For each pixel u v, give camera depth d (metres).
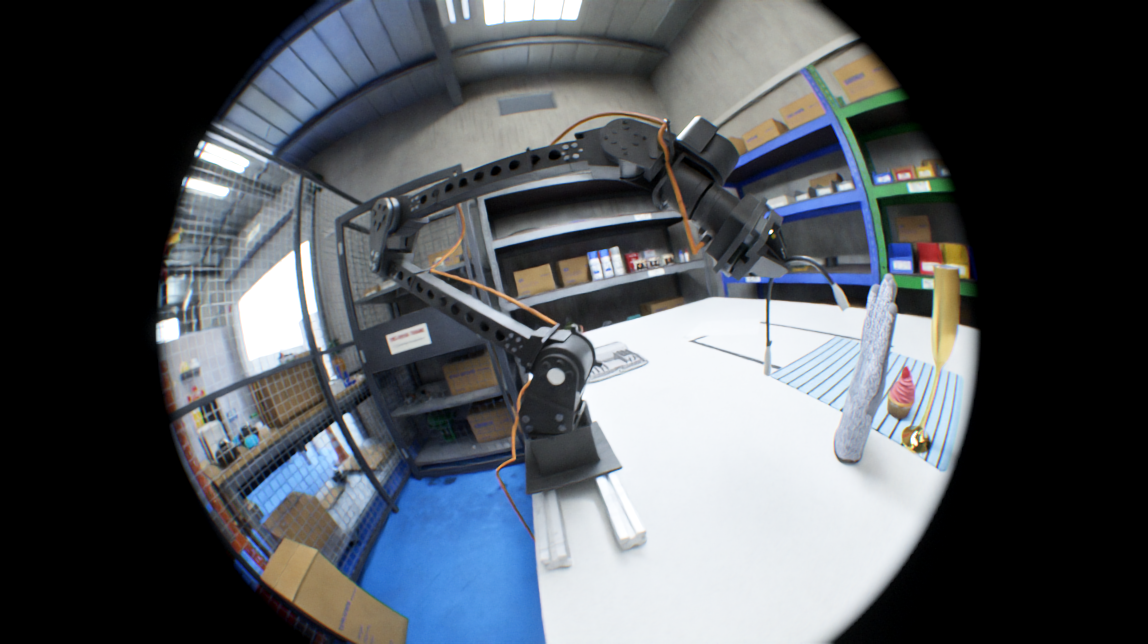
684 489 0.253
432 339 1.283
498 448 1.505
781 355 0.485
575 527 0.240
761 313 0.869
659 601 0.116
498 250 1.778
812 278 0.880
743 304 1.107
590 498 0.286
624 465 0.337
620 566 0.170
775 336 0.605
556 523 0.224
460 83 1.532
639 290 2.196
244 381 0.332
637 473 0.311
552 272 2.048
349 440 0.916
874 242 0.432
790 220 1.214
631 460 0.344
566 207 1.990
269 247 1.311
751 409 0.353
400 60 0.889
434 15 0.485
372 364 1.228
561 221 2.001
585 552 0.199
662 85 1.758
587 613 0.119
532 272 1.831
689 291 2.289
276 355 5.397
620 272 1.680
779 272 0.194
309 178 0.745
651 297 2.225
